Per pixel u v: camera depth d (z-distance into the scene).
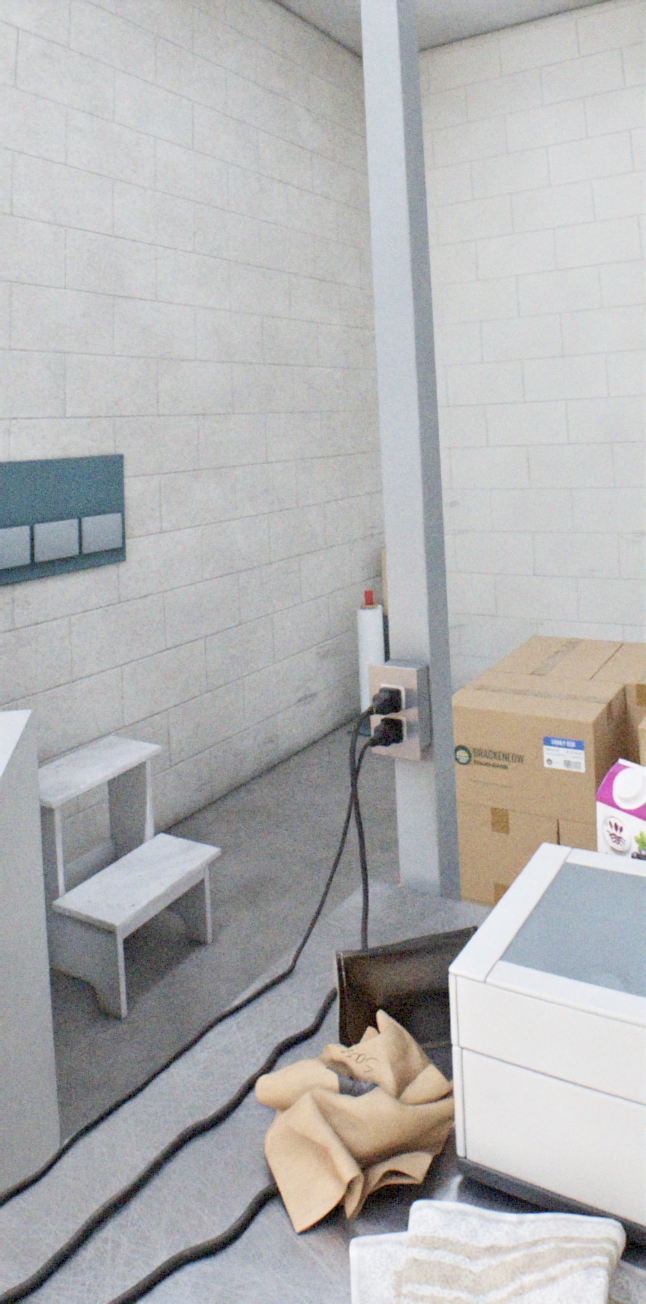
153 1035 1.714
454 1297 0.455
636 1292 0.457
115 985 1.782
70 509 2.538
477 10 3.987
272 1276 0.485
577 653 2.492
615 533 3.697
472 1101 0.558
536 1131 0.532
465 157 4.240
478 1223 0.507
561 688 2.179
